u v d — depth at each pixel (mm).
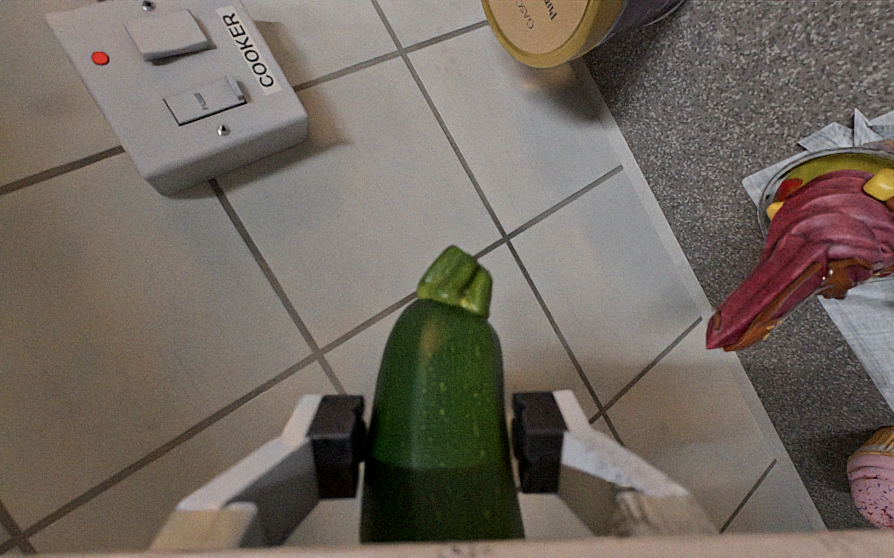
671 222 344
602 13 207
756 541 56
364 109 272
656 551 55
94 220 212
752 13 233
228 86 209
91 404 203
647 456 320
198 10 211
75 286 206
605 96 336
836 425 315
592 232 327
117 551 199
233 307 230
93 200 213
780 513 365
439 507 84
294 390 236
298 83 258
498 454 94
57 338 201
